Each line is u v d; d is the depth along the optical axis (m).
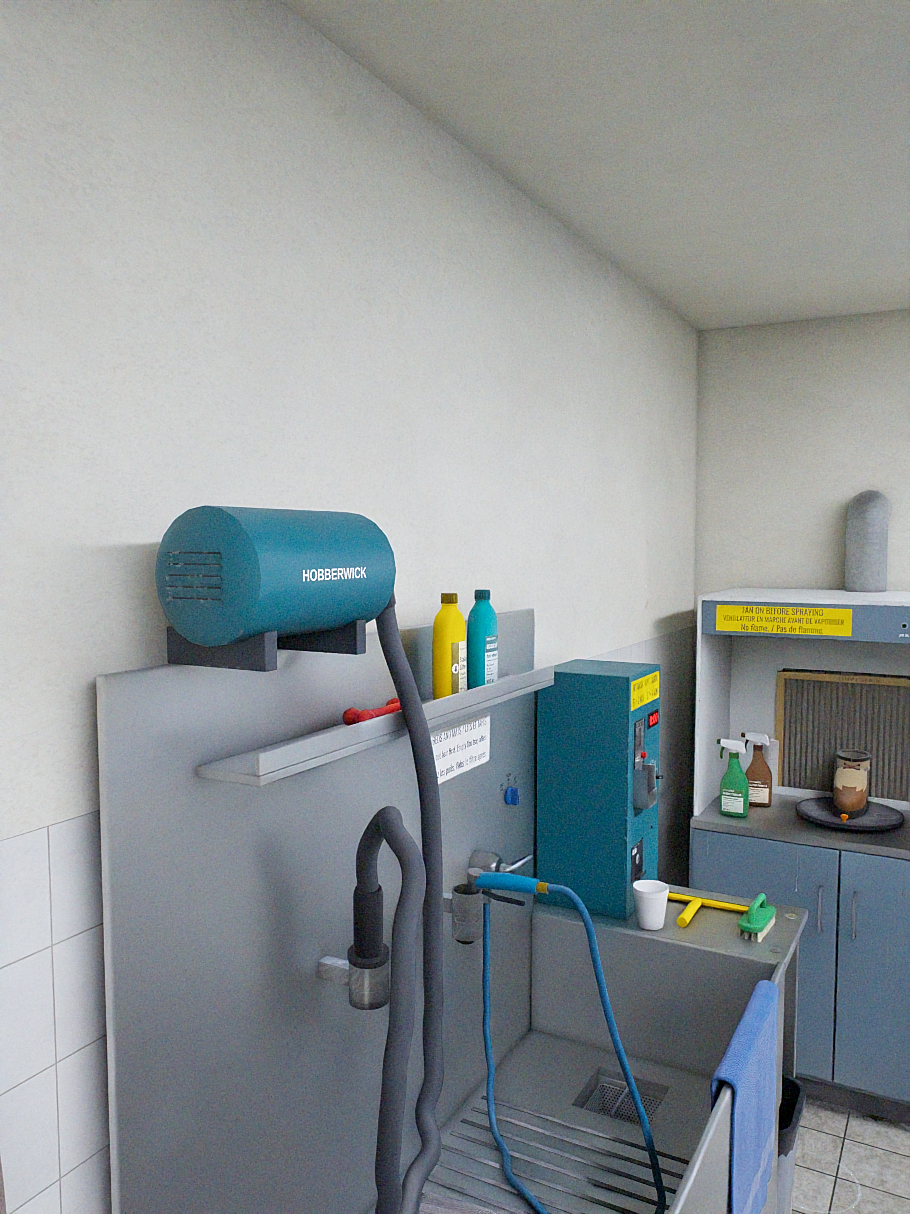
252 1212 1.417
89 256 1.150
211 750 1.304
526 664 2.239
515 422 2.245
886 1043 2.912
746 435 3.650
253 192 1.406
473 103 1.780
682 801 3.743
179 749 1.250
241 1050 1.382
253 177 1.405
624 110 1.809
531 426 2.327
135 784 1.185
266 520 1.167
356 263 1.646
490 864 1.987
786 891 3.028
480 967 2.077
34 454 1.092
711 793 3.360
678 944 2.141
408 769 1.774
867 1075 2.945
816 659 3.420
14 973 1.093
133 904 1.189
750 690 3.541
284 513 1.227
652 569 3.272
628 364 2.966
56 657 1.129
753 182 2.173
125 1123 1.190
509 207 2.175
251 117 1.397
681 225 2.469
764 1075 1.828
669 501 3.429
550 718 2.329
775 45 1.572
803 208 2.343
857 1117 2.979
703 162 2.058
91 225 1.151
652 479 3.235
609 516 2.859
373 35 1.541
